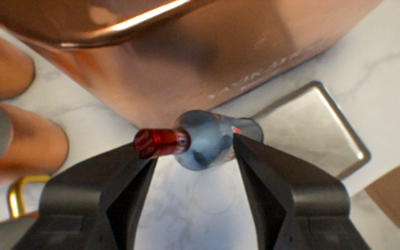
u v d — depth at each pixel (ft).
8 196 0.638
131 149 0.346
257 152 0.344
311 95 1.025
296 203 0.231
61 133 0.906
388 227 1.094
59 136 0.876
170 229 0.896
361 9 0.700
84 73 0.364
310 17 0.549
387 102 1.049
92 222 0.223
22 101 0.976
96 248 0.222
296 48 0.742
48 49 0.298
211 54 0.466
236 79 0.723
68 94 0.991
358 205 1.108
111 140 0.958
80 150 0.944
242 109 1.011
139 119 0.687
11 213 0.631
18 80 0.921
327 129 0.995
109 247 0.257
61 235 0.210
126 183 0.295
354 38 1.112
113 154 0.321
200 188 0.933
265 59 0.684
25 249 0.201
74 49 0.296
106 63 0.334
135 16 0.294
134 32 0.299
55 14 0.289
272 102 1.024
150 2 0.298
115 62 0.340
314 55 0.983
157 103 0.572
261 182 0.385
